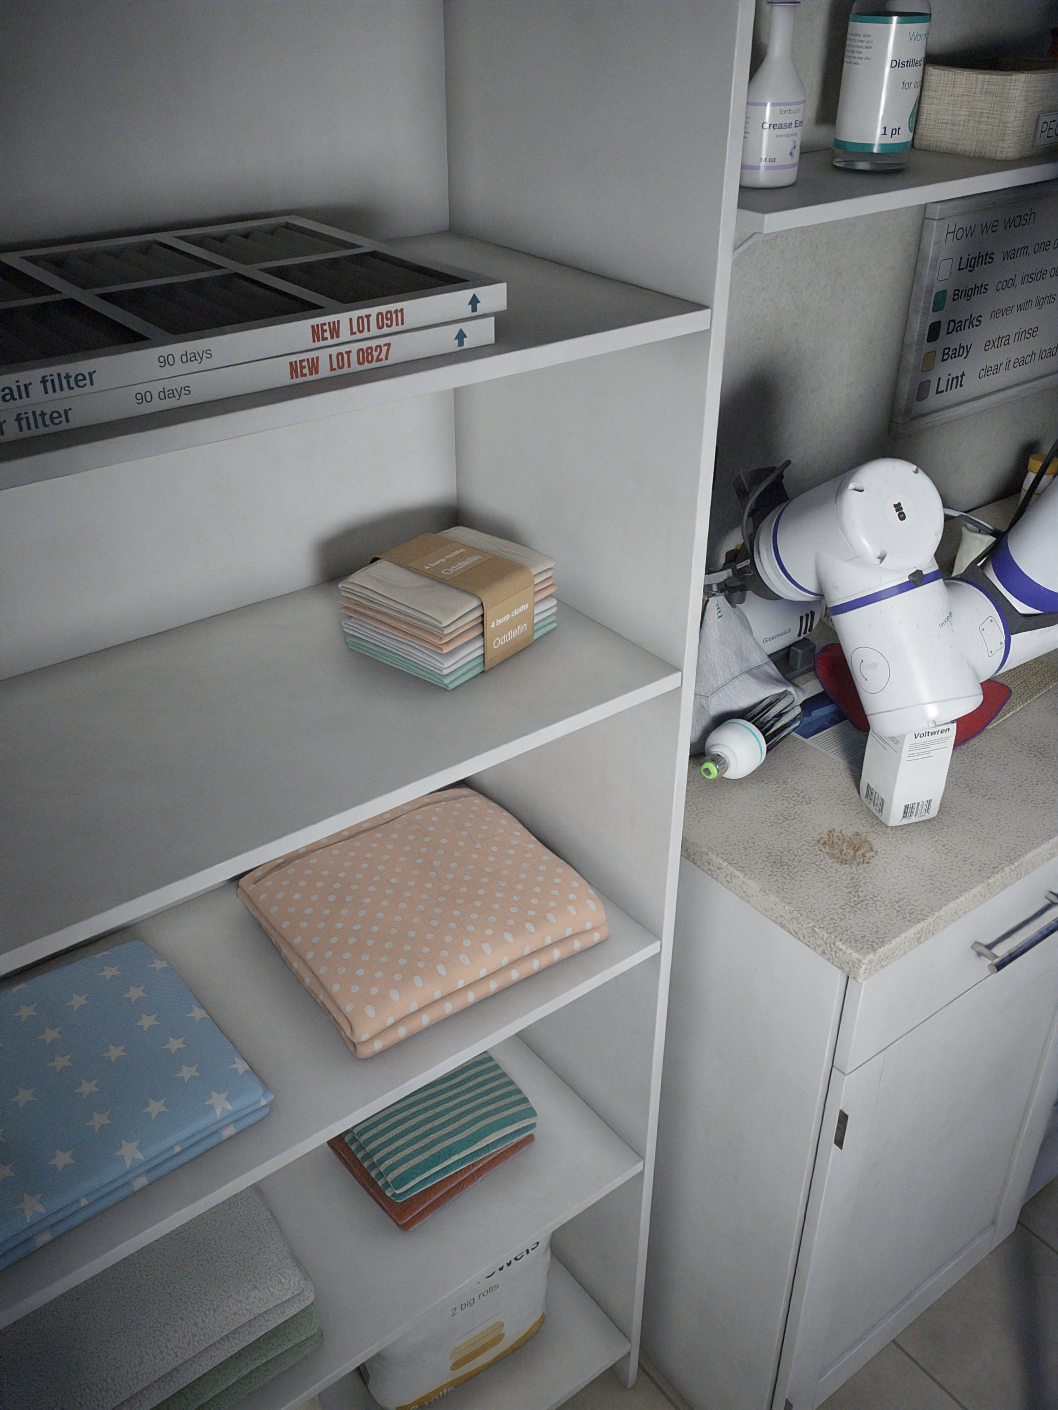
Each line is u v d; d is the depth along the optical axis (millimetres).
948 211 1650
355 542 1295
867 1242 1490
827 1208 1350
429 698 1098
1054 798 1351
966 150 1449
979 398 1880
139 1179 1047
